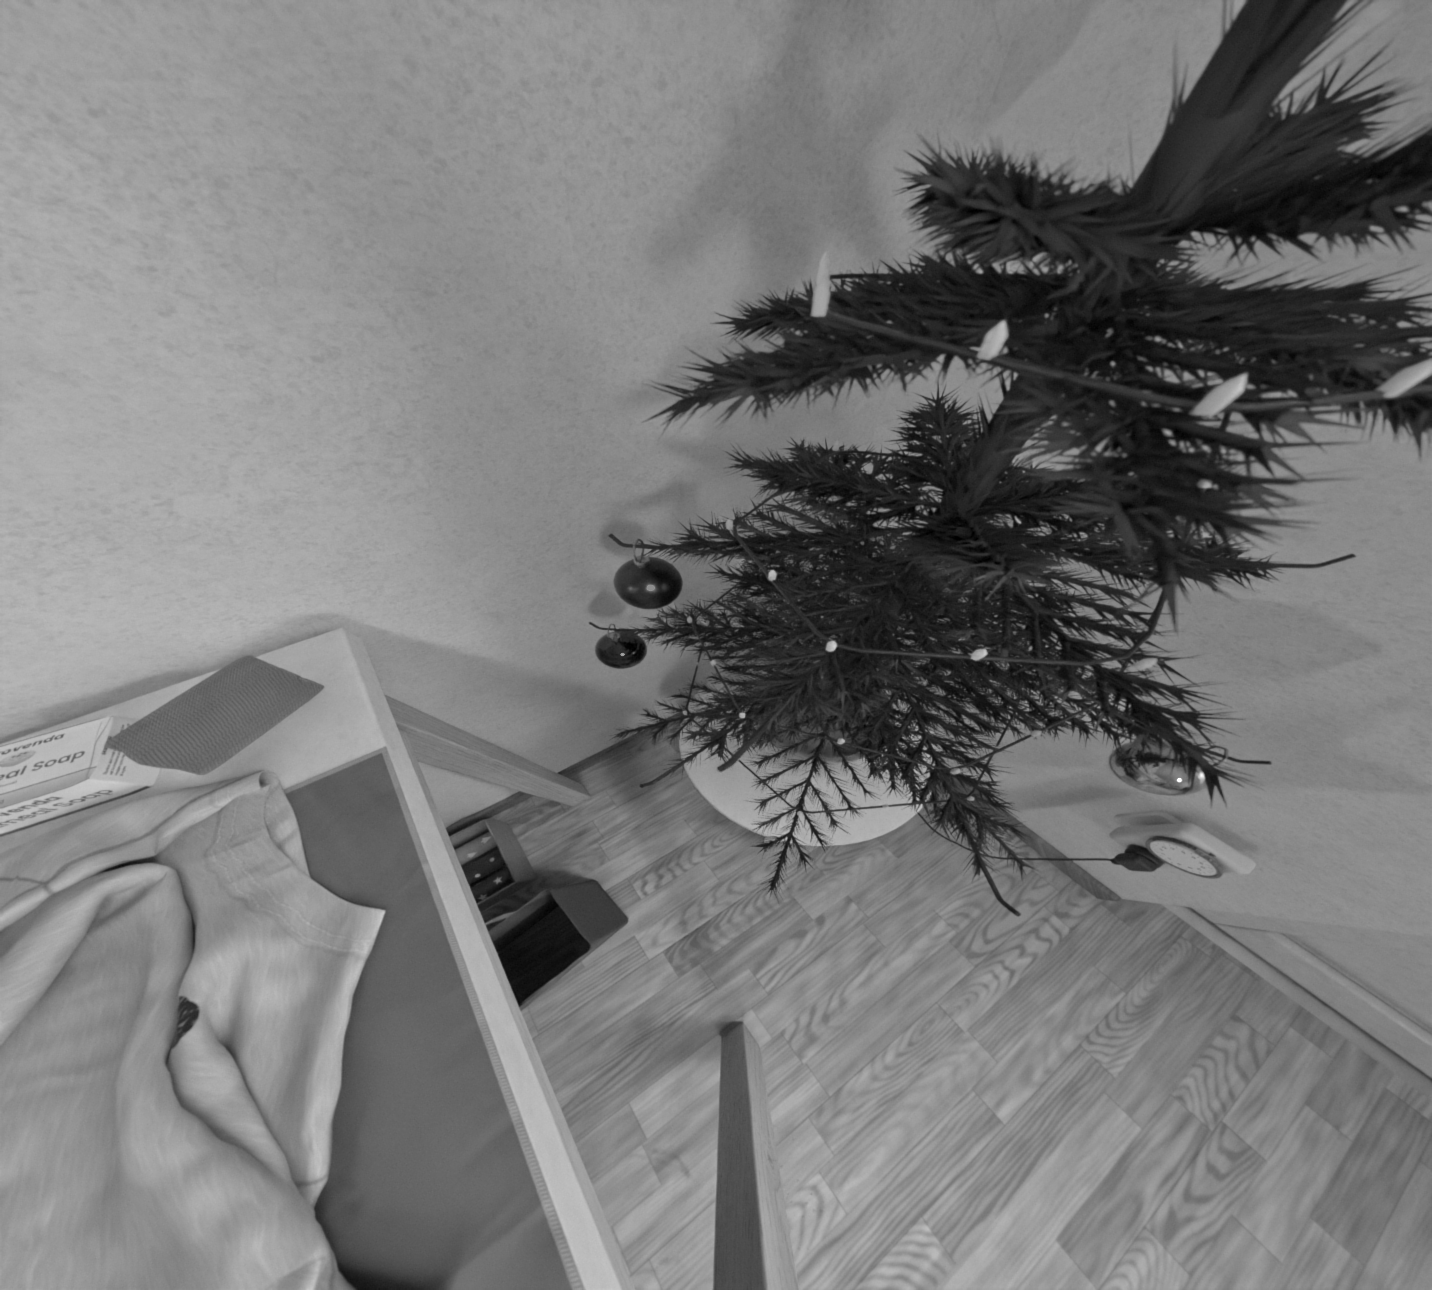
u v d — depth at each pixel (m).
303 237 0.198
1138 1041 0.650
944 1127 0.603
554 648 0.558
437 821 0.339
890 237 0.339
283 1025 0.181
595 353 0.299
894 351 0.105
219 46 0.155
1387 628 0.310
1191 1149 0.580
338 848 0.234
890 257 0.353
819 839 0.329
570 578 0.468
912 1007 0.688
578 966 0.743
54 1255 0.141
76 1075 0.171
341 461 0.275
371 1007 0.188
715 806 0.535
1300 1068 0.624
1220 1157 0.574
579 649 0.590
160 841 0.232
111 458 0.223
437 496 0.324
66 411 0.204
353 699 0.302
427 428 0.284
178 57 0.153
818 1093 0.630
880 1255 0.536
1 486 0.212
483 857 0.838
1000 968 0.715
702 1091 0.637
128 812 0.237
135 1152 0.141
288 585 0.321
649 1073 0.652
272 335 0.217
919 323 0.114
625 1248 0.548
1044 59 0.270
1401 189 0.079
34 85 0.145
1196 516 0.080
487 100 0.193
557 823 0.907
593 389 0.318
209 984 0.178
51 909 0.194
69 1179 0.152
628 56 0.203
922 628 0.180
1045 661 0.160
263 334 0.215
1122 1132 0.592
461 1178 0.155
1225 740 0.444
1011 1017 0.675
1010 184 0.083
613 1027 0.689
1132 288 0.118
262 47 0.159
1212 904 0.594
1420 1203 0.542
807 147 0.266
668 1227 0.557
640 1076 0.650
